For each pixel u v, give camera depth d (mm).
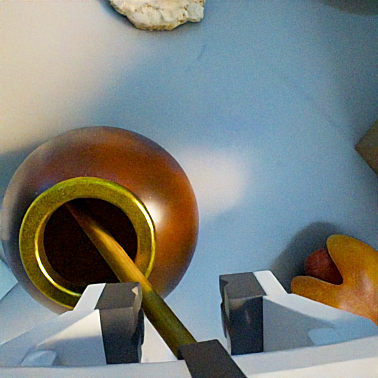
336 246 183
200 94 193
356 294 165
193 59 190
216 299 208
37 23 179
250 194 203
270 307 72
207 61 191
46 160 120
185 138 195
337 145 205
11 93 182
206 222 202
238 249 206
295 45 196
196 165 197
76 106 187
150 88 190
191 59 190
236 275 87
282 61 196
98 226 128
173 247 125
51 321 68
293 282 194
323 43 197
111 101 188
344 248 178
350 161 207
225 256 205
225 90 194
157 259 120
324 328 57
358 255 171
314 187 206
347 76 201
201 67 191
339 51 199
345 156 206
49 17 179
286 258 210
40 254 111
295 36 195
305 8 194
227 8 189
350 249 176
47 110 185
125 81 188
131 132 139
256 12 191
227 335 81
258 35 193
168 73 190
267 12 192
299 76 198
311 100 200
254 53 194
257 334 76
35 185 115
